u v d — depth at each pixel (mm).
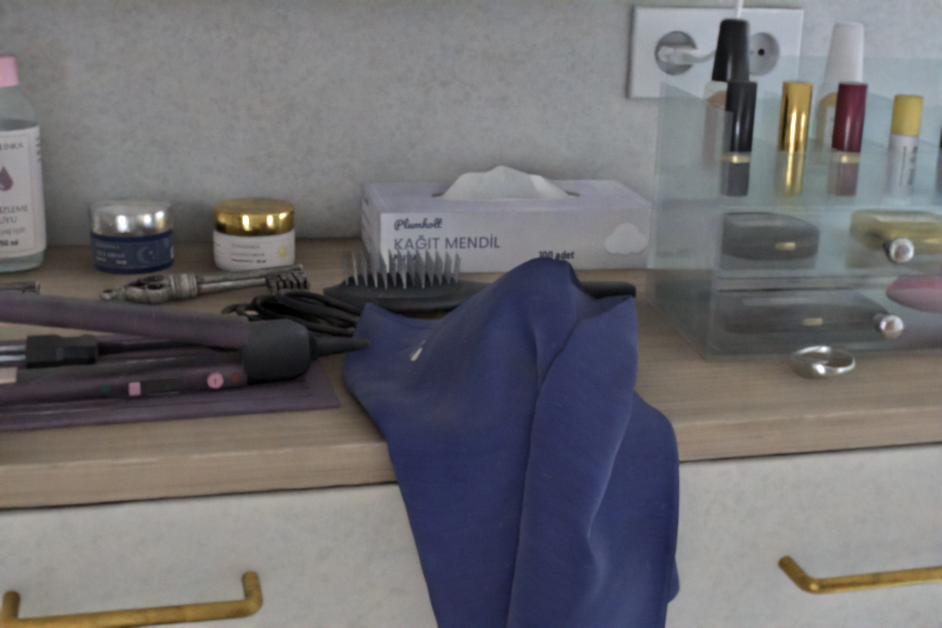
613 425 746
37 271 1034
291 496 737
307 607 760
